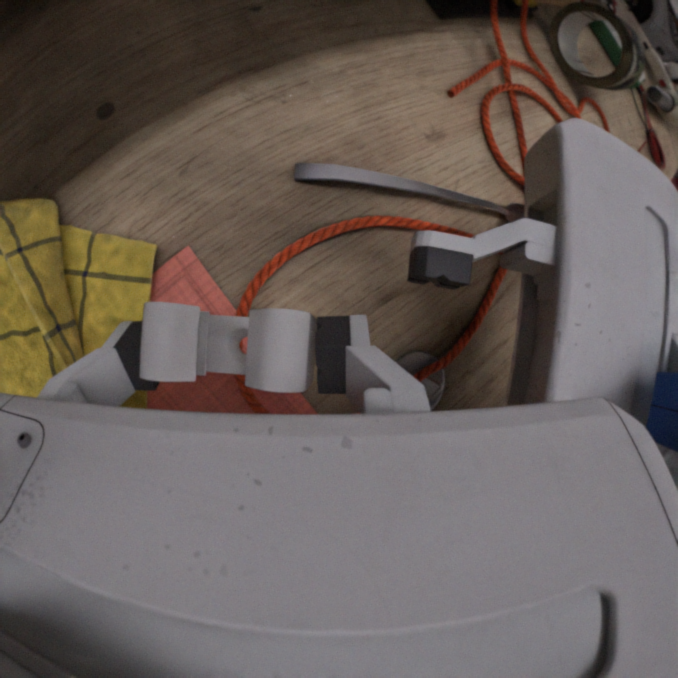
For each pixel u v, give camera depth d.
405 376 0.080
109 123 0.143
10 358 0.122
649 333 0.092
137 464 0.050
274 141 0.179
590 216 0.089
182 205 0.168
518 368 0.121
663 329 0.092
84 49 0.122
